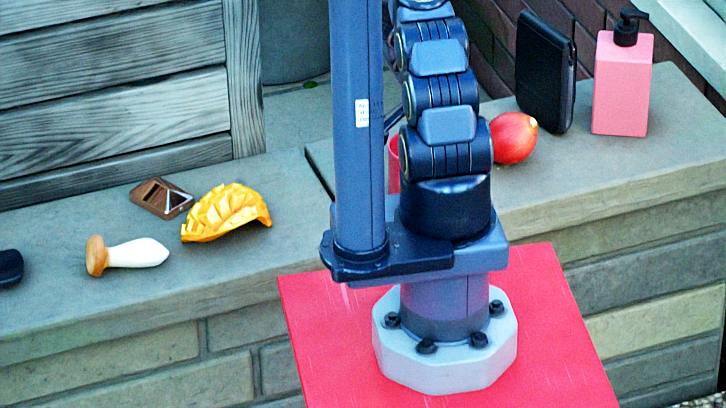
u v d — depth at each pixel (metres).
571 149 2.765
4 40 2.550
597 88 2.746
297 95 3.908
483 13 3.812
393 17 2.163
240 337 2.652
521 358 2.246
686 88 2.885
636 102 2.750
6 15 2.522
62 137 2.655
